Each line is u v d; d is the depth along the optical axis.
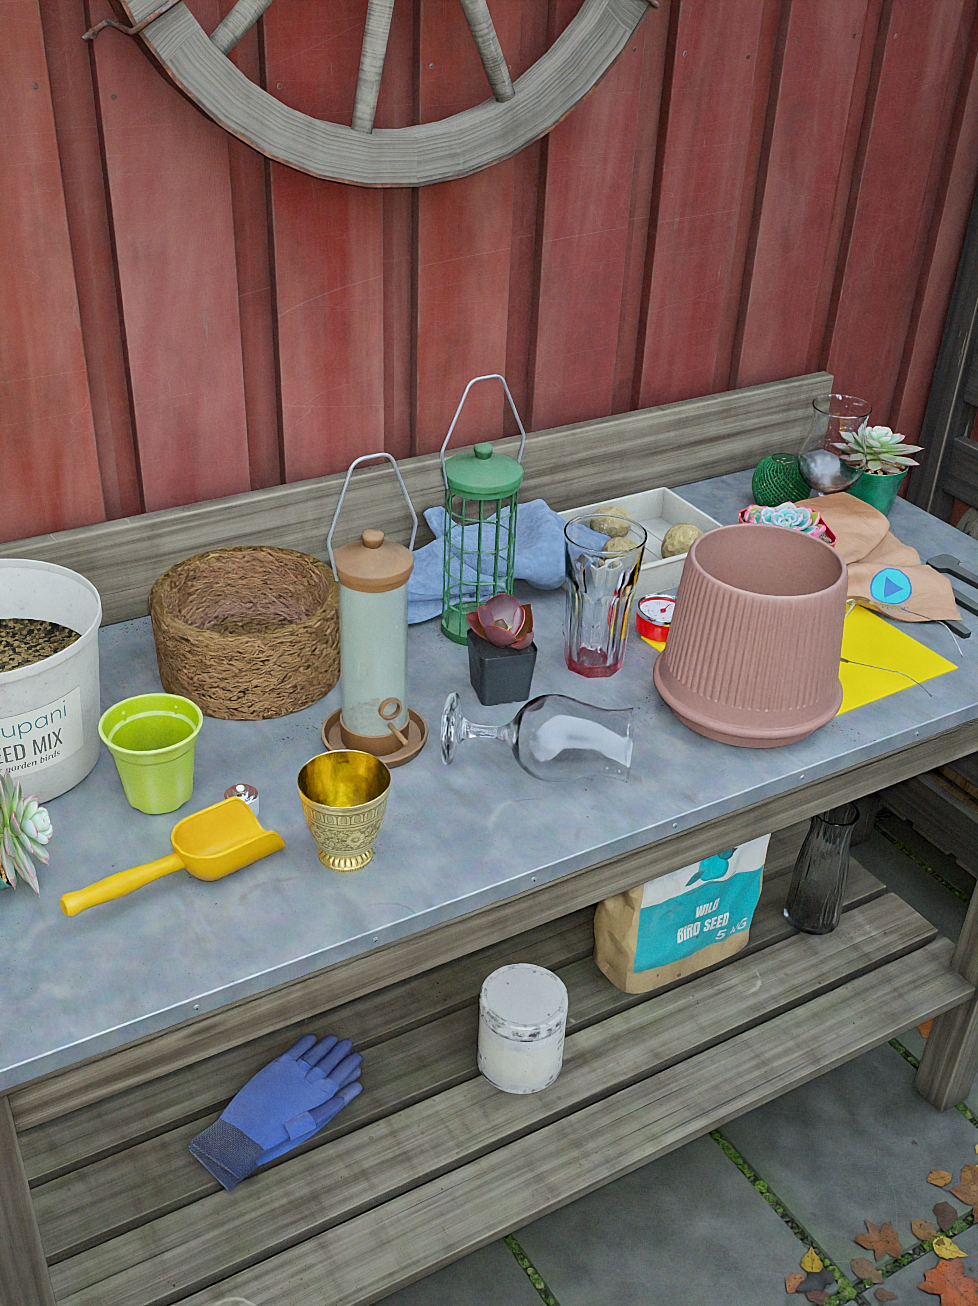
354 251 1.508
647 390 1.825
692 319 1.804
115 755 1.239
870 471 1.804
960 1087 2.043
